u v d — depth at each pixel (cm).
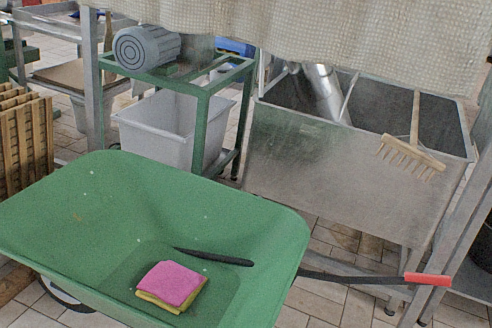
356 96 212.3
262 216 141.1
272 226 140.0
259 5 74.4
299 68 173.0
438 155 141.2
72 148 260.5
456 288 168.7
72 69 261.9
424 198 149.6
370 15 68.1
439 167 132.3
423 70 68.3
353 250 213.5
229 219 144.6
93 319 156.8
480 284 172.9
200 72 192.5
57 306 159.5
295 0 71.0
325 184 162.4
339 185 160.3
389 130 213.4
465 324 180.9
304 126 155.3
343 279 133.9
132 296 128.0
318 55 73.3
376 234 163.3
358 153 151.8
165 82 176.3
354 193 159.3
